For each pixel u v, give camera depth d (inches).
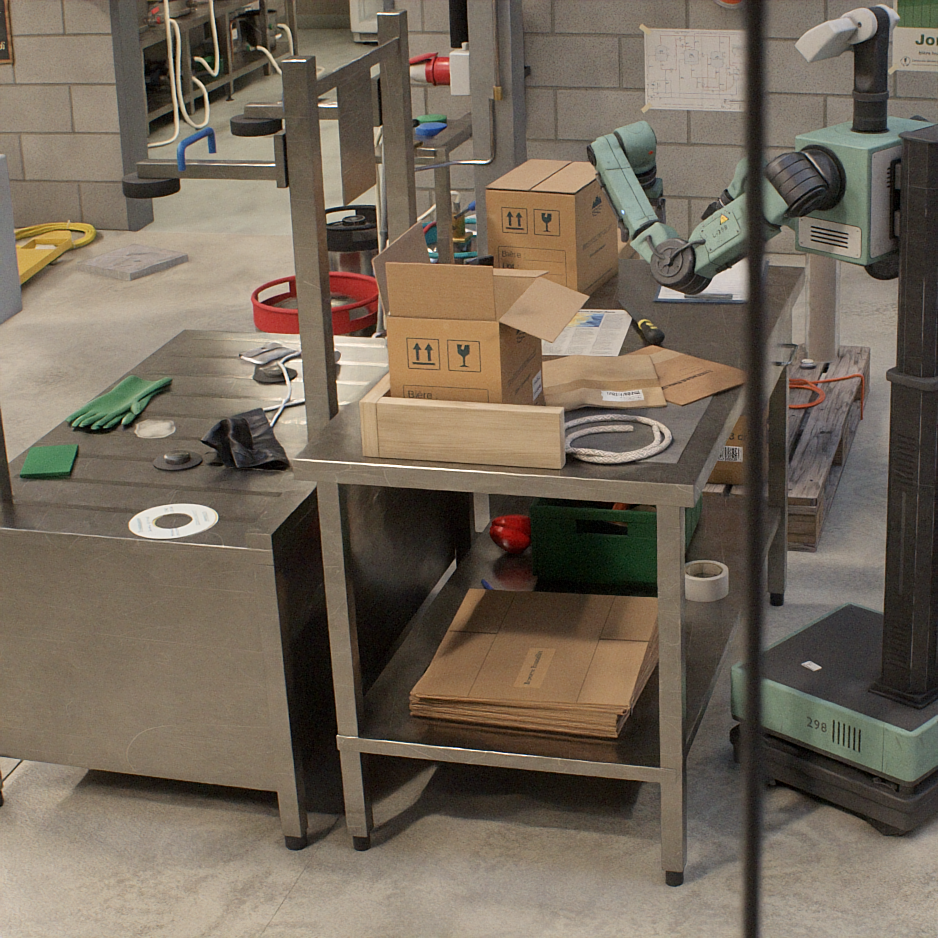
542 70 294.40
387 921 141.63
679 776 141.51
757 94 23.19
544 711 146.17
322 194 146.77
